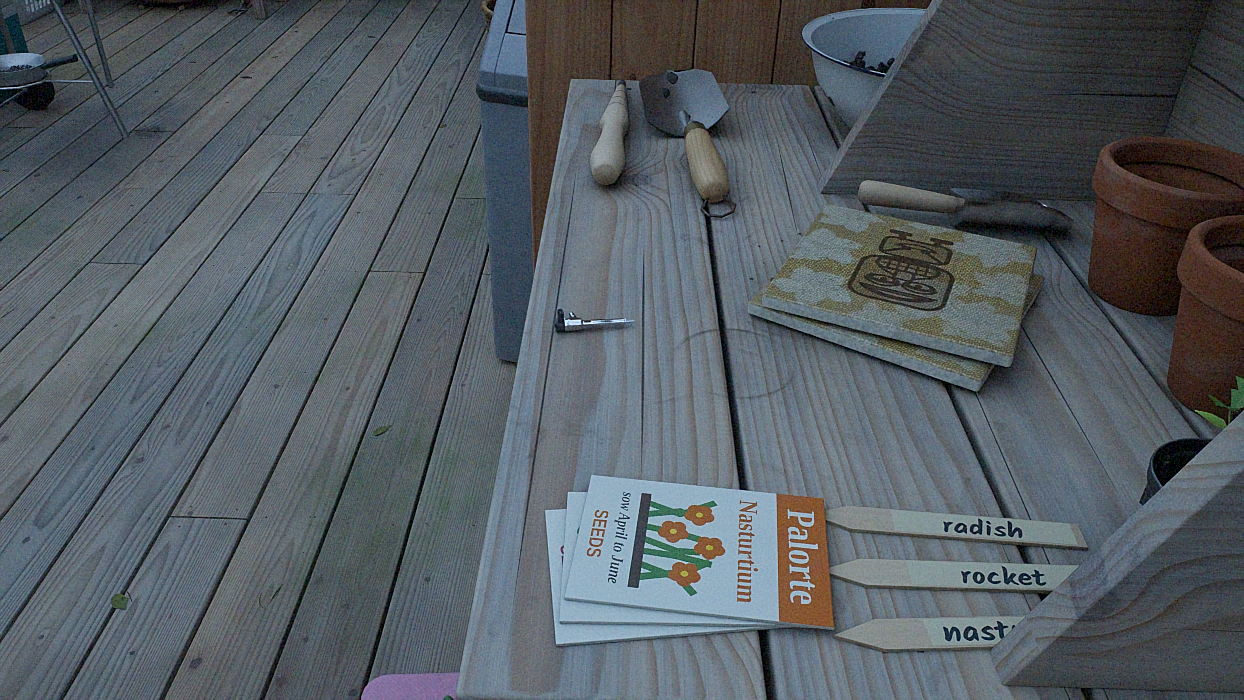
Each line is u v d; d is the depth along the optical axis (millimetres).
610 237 703
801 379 558
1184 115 715
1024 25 697
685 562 428
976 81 721
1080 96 726
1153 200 575
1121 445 514
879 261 629
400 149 3099
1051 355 585
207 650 1453
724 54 1077
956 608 417
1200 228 523
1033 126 740
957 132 744
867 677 386
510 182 1841
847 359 577
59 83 3556
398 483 1773
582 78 1073
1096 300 649
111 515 1686
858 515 461
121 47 3938
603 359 571
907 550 446
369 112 3373
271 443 1860
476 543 1650
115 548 1621
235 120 3281
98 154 3014
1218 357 510
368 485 1767
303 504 1721
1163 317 626
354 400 1981
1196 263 503
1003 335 557
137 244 2523
